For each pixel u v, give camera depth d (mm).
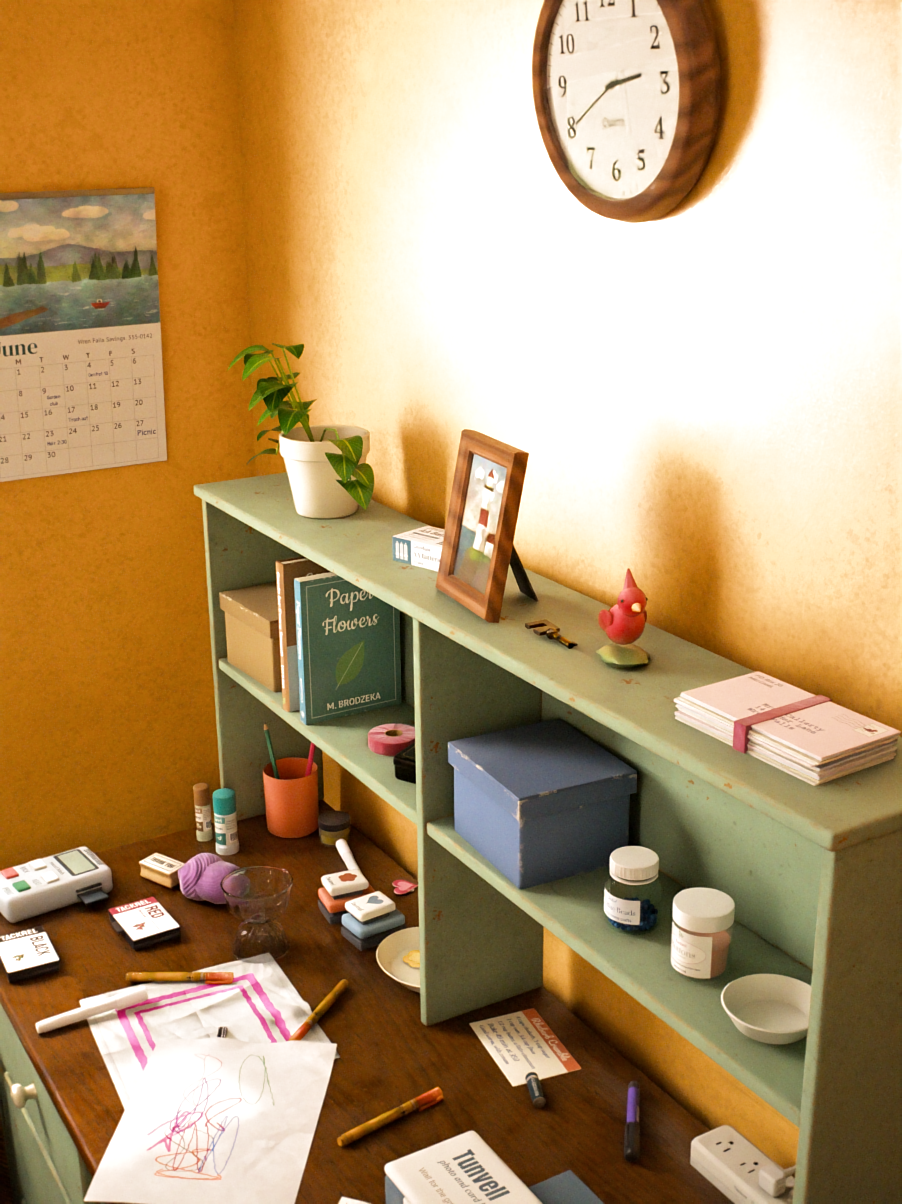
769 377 1348
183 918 2010
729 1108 1592
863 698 1312
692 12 1299
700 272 1406
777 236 1308
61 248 2175
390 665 1993
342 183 2016
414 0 1773
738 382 1386
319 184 2078
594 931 1446
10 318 2170
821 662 1351
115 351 2269
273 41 2130
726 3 1312
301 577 1905
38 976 1873
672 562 1520
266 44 2152
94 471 2317
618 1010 1756
